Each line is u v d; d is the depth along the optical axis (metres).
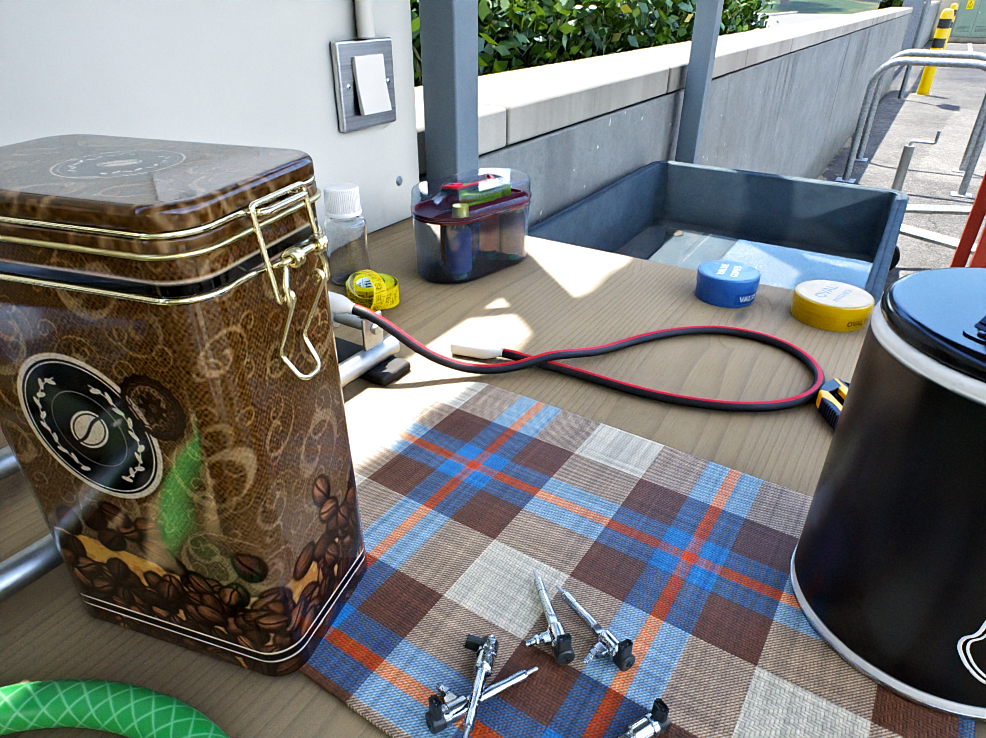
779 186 1.442
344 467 0.280
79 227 0.180
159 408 0.209
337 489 0.277
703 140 1.963
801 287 0.583
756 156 2.686
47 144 0.240
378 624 0.294
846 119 5.326
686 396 0.451
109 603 0.285
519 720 0.255
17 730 0.247
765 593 0.310
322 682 0.269
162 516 0.238
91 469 0.238
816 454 0.408
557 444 0.411
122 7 0.478
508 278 0.656
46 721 0.246
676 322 0.570
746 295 0.593
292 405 0.235
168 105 0.526
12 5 0.422
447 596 0.308
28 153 0.227
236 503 0.224
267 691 0.268
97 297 0.193
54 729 0.254
